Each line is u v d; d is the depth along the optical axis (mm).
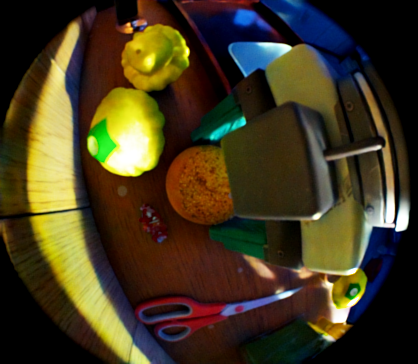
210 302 168
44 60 66
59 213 98
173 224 169
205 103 182
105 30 169
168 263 165
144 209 158
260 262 179
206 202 140
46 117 92
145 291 158
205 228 173
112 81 168
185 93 180
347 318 812
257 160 52
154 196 168
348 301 143
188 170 142
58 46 82
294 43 209
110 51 169
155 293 160
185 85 180
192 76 182
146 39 113
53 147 104
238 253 176
